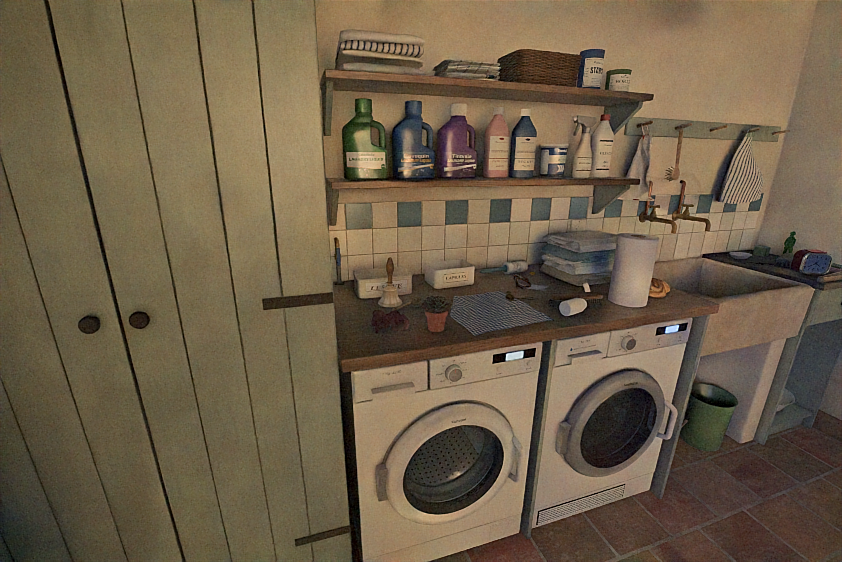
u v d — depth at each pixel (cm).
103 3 65.2
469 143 142.2
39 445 82.7
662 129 178.8
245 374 92.4
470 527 135.8
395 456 111.7
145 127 72.3
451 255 165.5
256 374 93.2
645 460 156.5
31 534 87.6
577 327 114.7
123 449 88.6
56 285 75.2
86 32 65.6
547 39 151.8
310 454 104.4
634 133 174.7
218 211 80.3
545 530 148.2
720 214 208.2
